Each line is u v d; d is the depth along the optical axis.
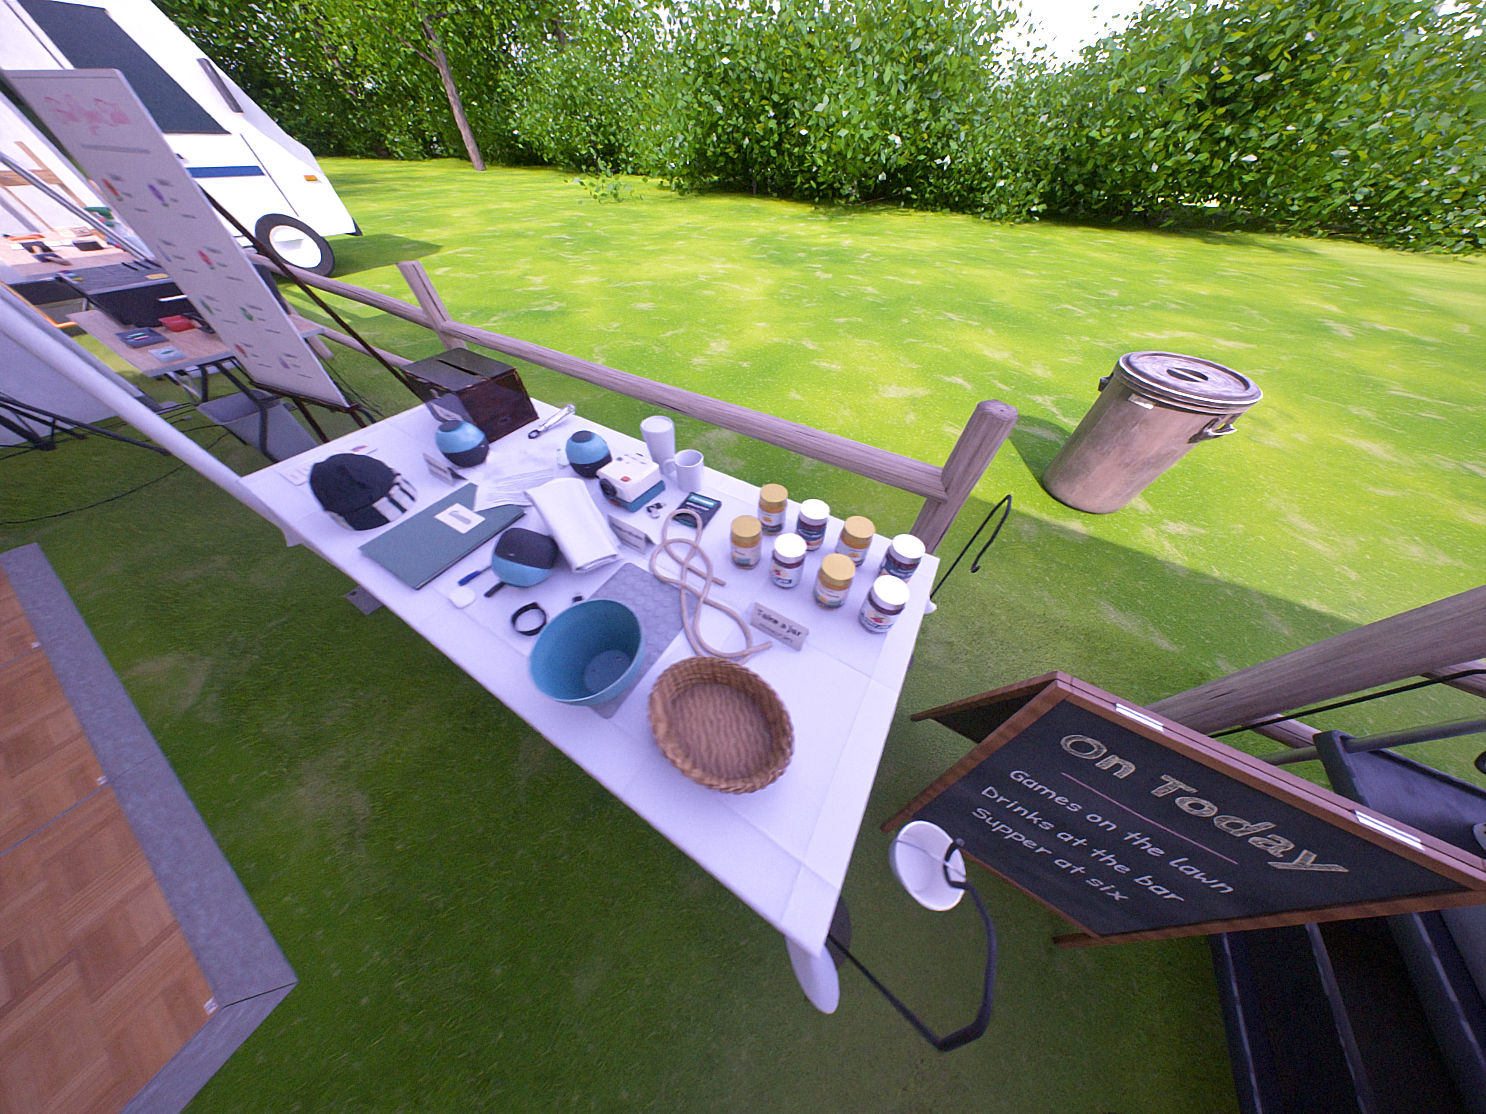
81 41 3.168
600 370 1.486
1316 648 0.880
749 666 0.710
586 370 1.501
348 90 18.104
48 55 3.091
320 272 4.751
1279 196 8.184
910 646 0.745
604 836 1.103
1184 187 7.845
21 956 0.914
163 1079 0.803
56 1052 0.822
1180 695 1.151
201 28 15.466
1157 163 7.586
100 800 1.124
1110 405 1.806
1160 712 1.197
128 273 1.768
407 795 1.147
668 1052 0.848
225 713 1.305
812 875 0.512
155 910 0.972
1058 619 1.624
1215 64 6.638
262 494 1.001
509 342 1.662
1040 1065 0.847
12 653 1.420
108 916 0.963
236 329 1.468
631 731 0.629
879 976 0.931
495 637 0.738
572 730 0.628
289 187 4.319
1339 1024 0.663
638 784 0.578
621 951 0.950
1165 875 0.683
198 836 1.078
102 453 2.276
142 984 0.889
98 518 1.903
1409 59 5.870
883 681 0.696
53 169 3.283
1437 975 0.581
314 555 1.784
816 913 0.487
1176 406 1.602
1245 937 0.854
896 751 1.273
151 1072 0.808
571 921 0.983
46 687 1.340
